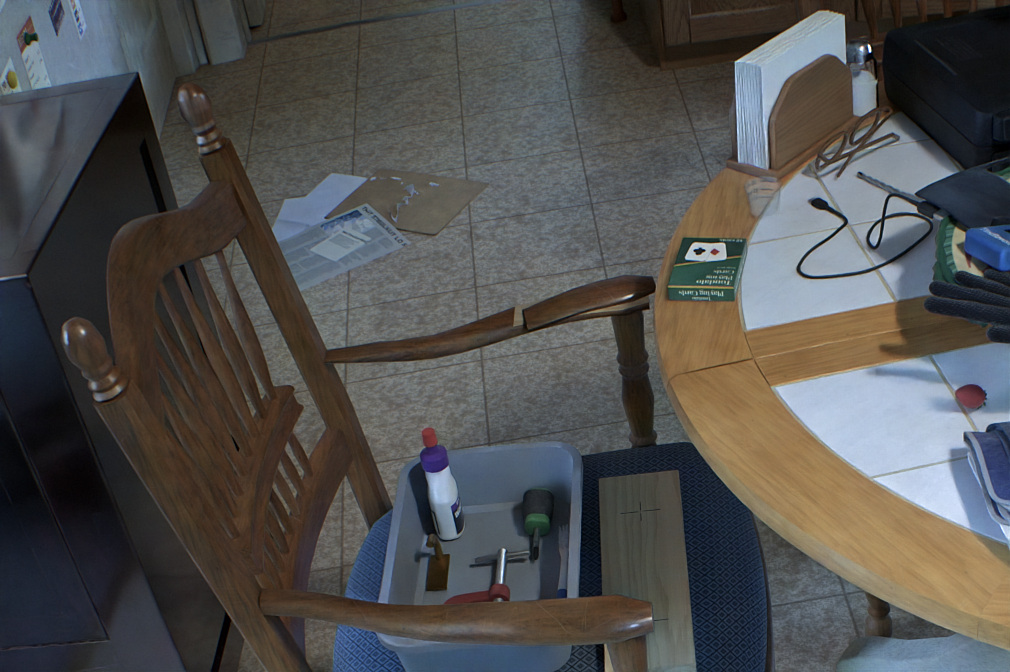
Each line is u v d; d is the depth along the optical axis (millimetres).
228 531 1470
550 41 3801
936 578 1269
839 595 2367
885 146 1765
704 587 1677
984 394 1402
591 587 1685
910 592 1268
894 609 2338
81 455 1753
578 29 3839
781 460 1384
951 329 1504
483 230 3176
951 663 2093
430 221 3212
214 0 3786
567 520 1759
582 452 2646
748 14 3455
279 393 1637
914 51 1742
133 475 1881
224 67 3884
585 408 2730
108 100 1868
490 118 3528
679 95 3536
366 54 3847
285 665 1464
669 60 3616
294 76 3796
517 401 2759
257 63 3878
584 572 1702
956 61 1720
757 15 3460
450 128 3510
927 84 1720
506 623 1380
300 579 1616
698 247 1603
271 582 1532
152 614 1932
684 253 1597
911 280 1567
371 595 1709
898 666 2152
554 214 3198
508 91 3620
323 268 3126
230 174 1532
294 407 1656
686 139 3383
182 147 3580
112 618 1933
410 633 1410
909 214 1652
